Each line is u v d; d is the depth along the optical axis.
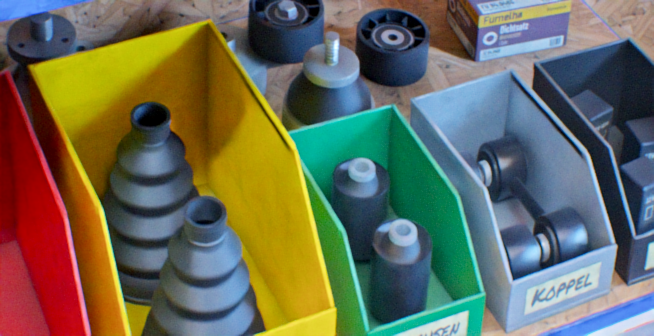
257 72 1.253
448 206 1.073
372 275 1.052
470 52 1.349
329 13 1.392
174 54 1.112
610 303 1.106
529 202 1.143
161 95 1.122
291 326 0.970
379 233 1.058
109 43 1.328
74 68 1.074
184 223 0.978
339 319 1.053
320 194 1.052
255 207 1.087
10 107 1.049
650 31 1.656
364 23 1.333
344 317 1.043
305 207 0.996
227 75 1.094
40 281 1.044
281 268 1.058
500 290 1.070
